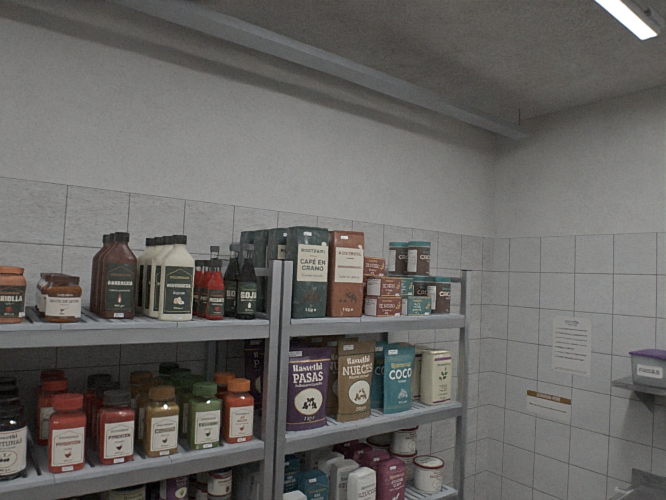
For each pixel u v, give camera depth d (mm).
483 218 2880
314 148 2154
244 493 1700
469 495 2761
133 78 1690
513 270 2816
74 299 1146
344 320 1606
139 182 1698
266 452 1418
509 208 2865
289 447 1471
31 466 1139
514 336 2780
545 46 1921
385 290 1738
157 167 1737
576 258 2518
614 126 2397
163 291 1290
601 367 2372
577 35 1815
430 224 2598
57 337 1101
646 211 2253
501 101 2556
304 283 1545
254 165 1974
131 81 1685
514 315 2790
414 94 2099
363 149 2326
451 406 1922
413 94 2100
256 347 1777
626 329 2291
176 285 1296
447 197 2687
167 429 1269
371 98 2364
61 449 1115
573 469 2441
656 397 2159
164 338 1252
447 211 2684
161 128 1748
